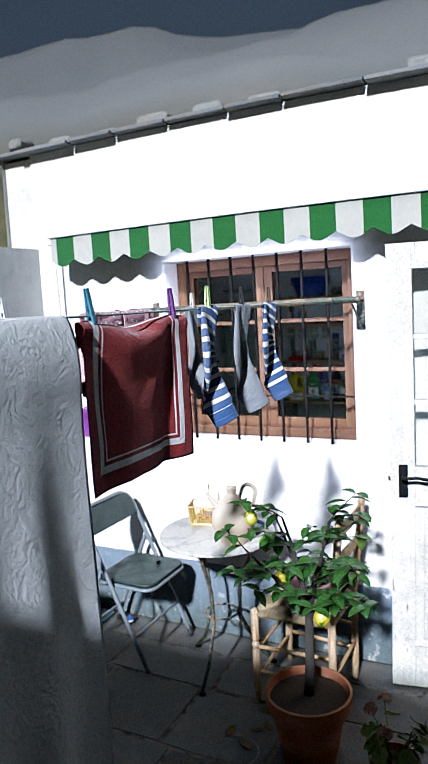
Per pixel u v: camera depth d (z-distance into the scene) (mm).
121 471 1269
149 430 1365
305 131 2914
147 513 3615
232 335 3253
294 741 2342
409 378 2699
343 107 2822
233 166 3101
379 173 2792
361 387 2960
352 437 3159
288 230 2849
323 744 2326
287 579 2399
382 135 2764
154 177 3307
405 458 2749
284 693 2460
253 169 3056
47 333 1045
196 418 3415
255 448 3252
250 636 3415
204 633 3274
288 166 2975
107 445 1228
